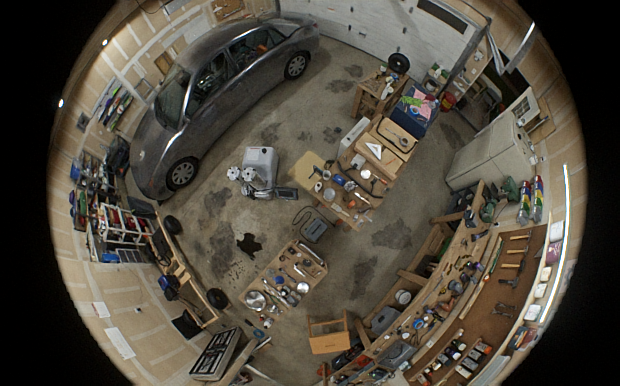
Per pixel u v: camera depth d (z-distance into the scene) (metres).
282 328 2.044
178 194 2.595
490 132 1.589
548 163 0.664
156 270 2.104
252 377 1.673
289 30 2.160
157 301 1.555
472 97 3.160
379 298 2.150
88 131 1.187
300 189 2.586
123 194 2.429
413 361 1.034
